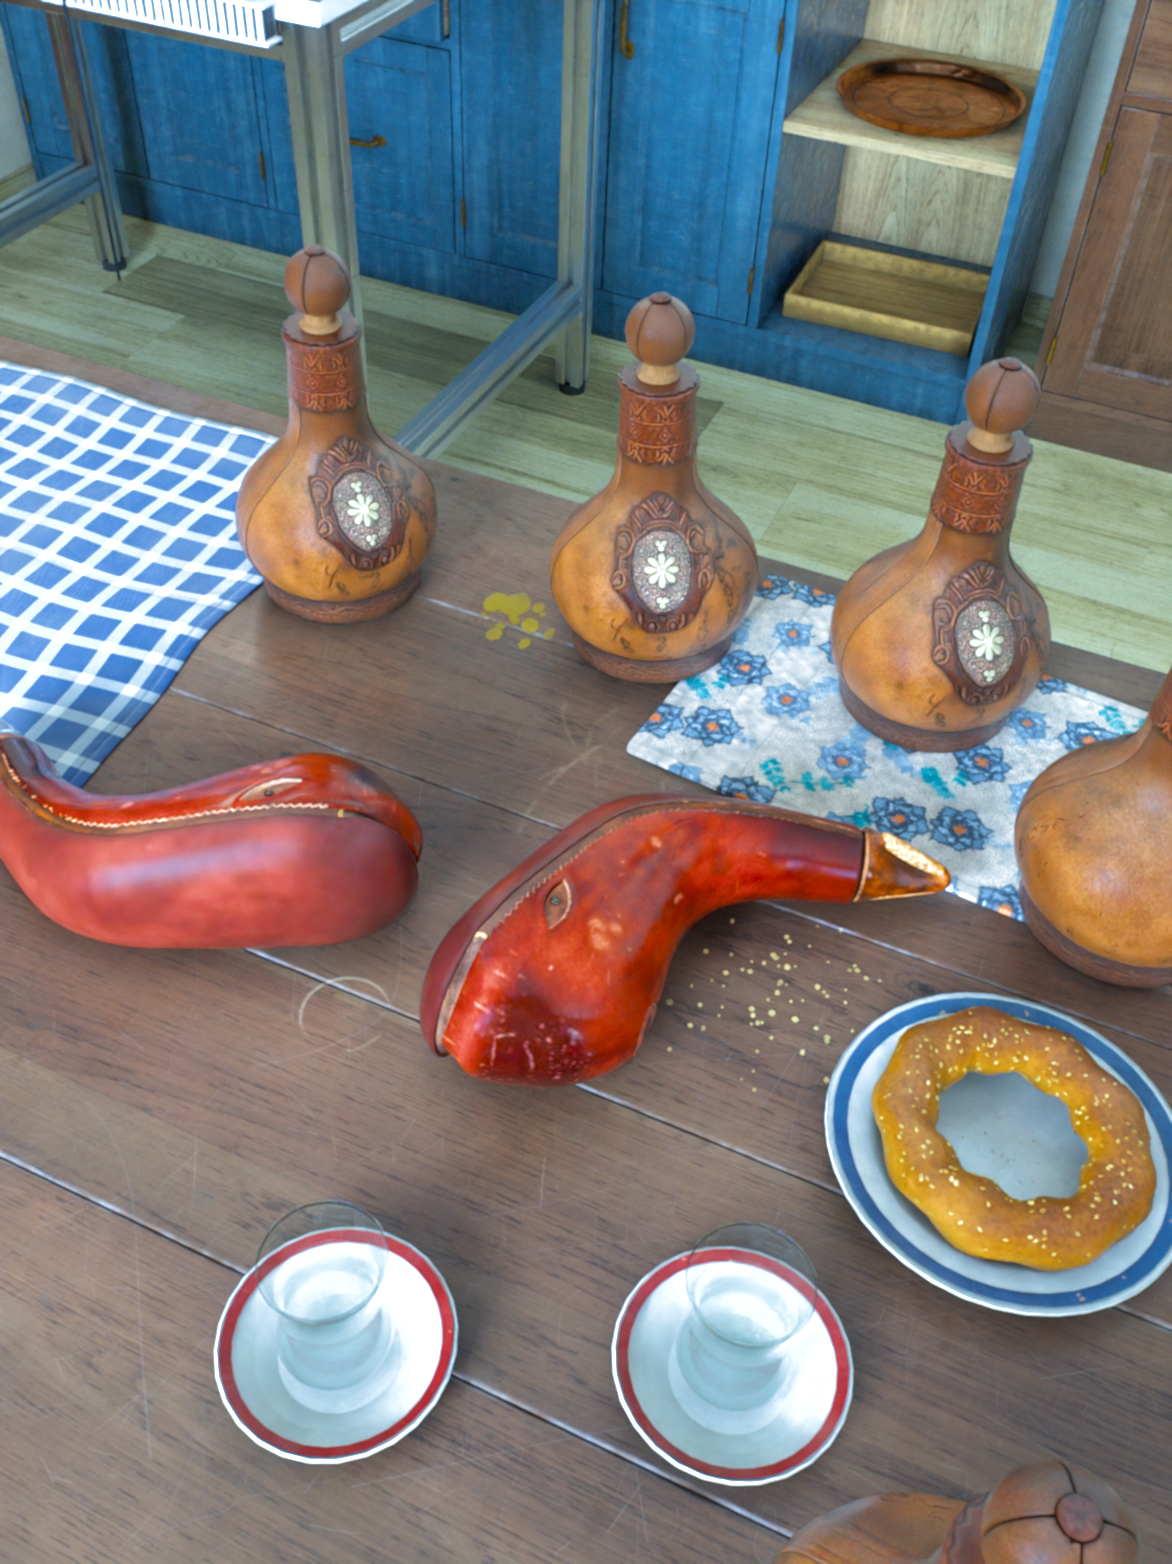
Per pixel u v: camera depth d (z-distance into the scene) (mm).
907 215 2987
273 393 2729
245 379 2762
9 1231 731
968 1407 685
